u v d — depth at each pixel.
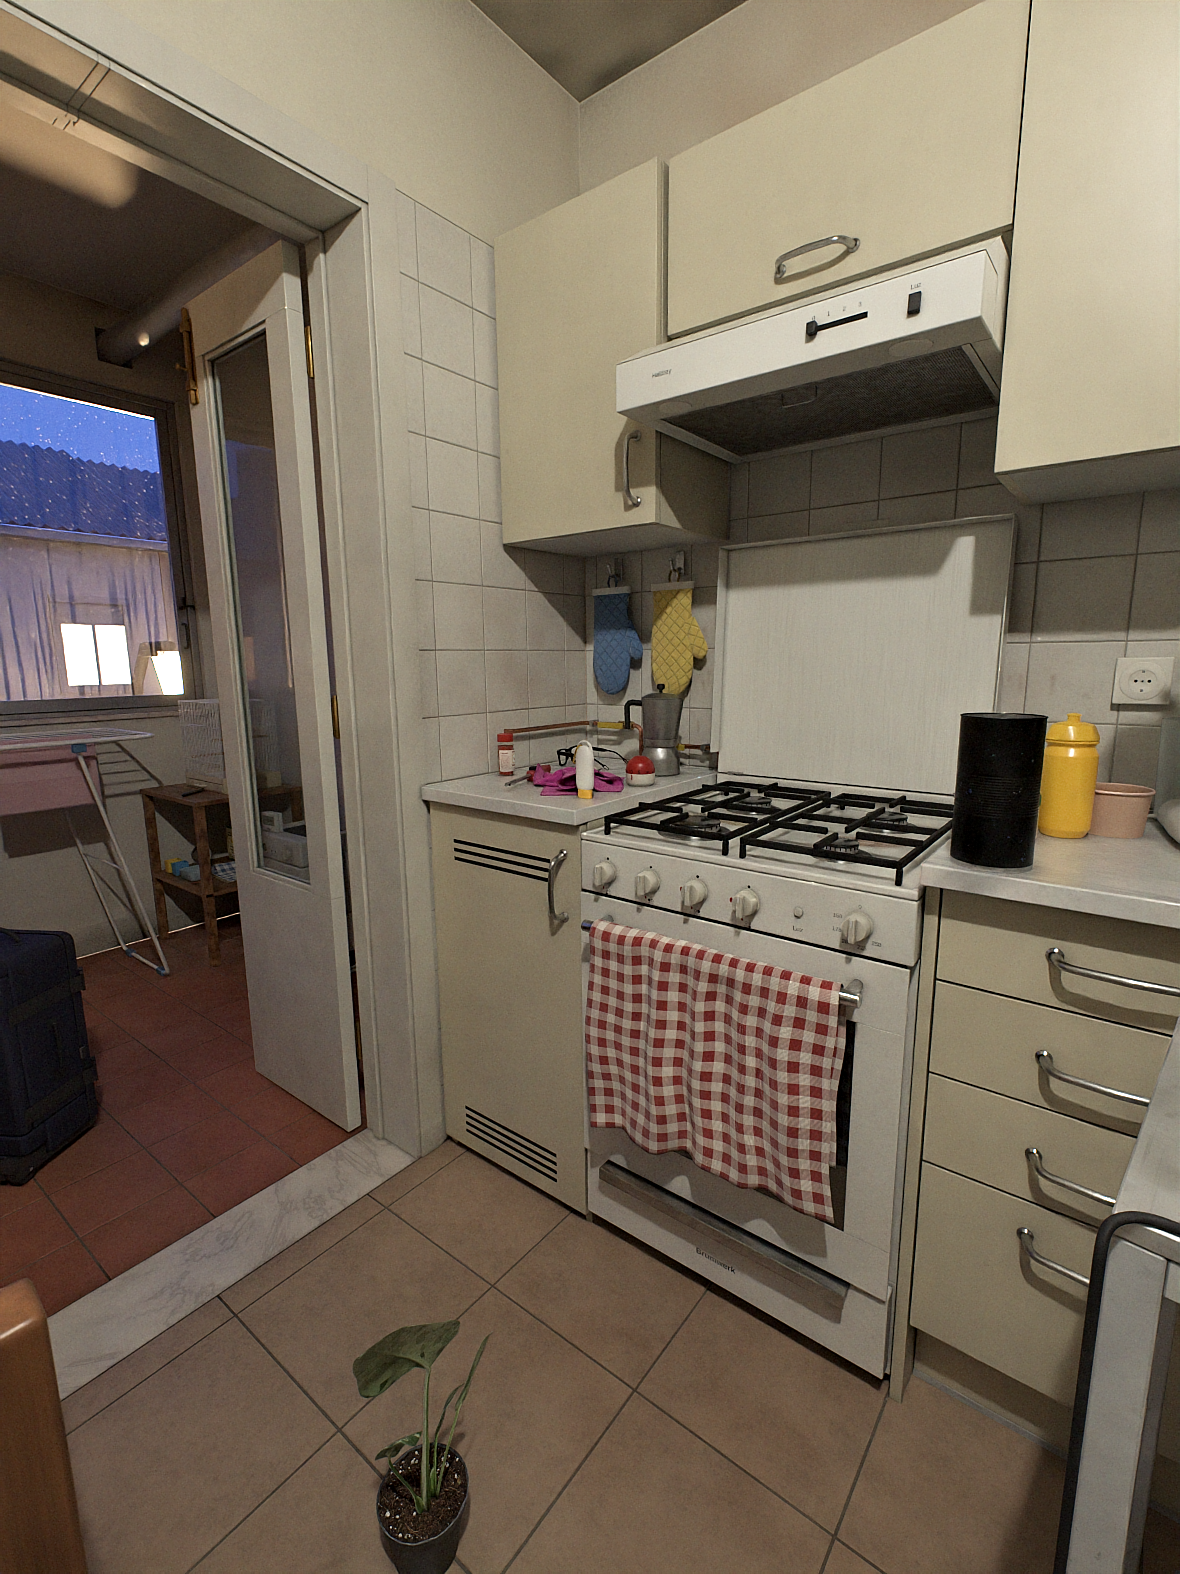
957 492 1.428
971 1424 1.125
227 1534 0.994
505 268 1.615
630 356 1.455
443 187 1.522
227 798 2.804
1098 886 0.879
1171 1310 0.755
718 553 1.757
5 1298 0.322
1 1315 0.314
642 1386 1.188
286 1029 1.949
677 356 1.232
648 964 1.222
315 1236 1.505
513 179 1.670
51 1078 1.704
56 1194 1.631
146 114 1.141
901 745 1.498
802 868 1.138
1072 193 0.999
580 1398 1.170
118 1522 1.007
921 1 1.349
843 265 1.208
